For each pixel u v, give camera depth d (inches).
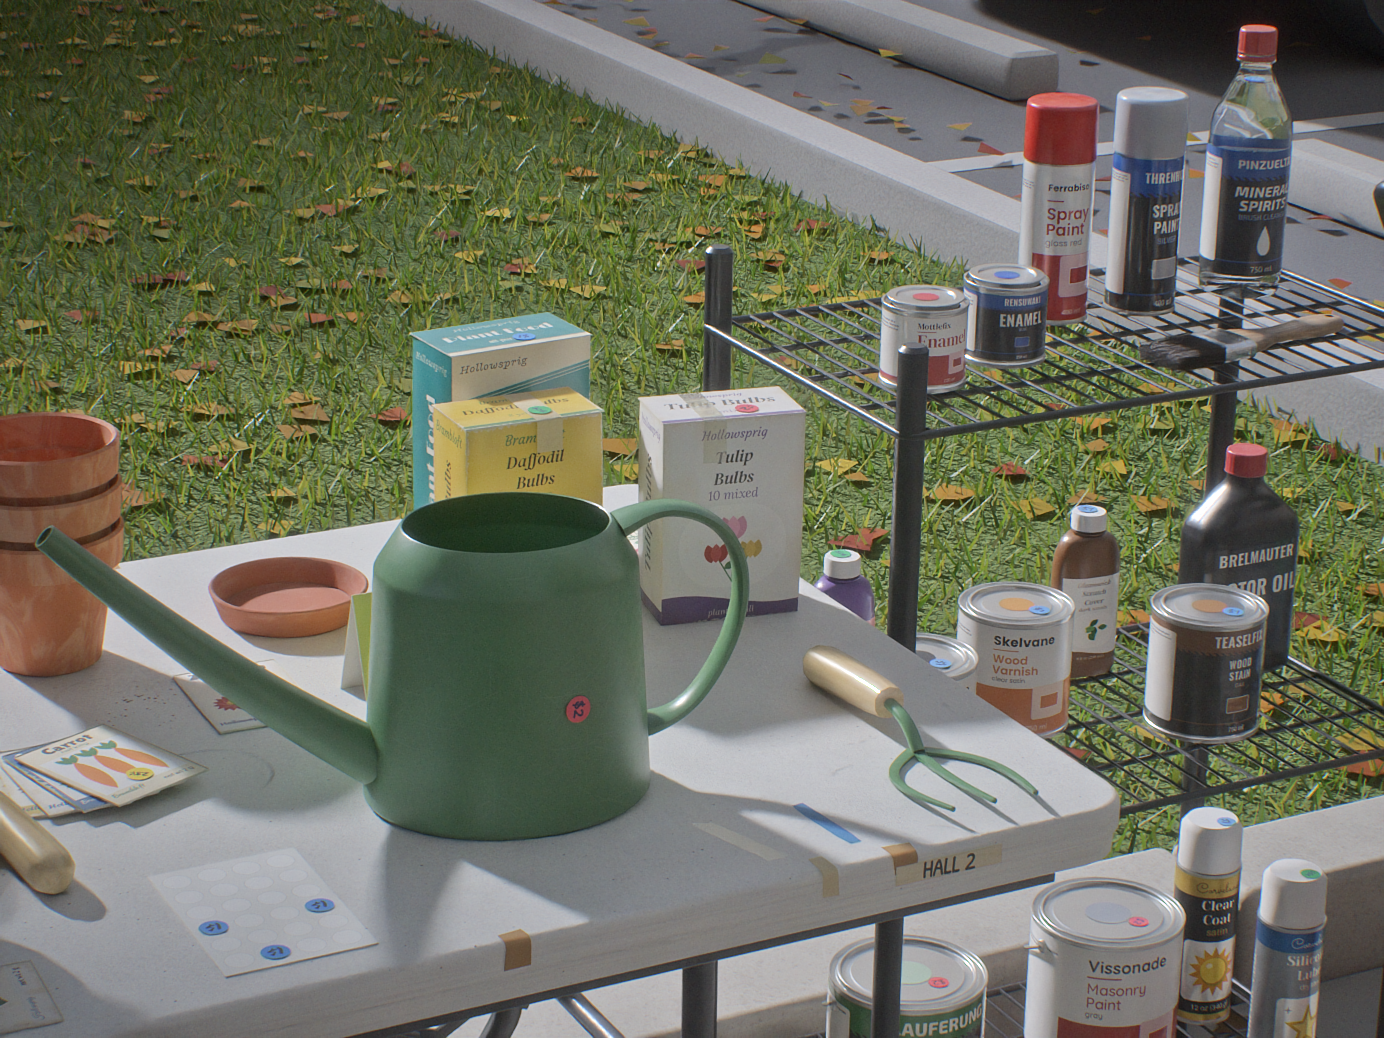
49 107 295.39
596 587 82.59
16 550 91.73
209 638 82.36
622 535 84.41
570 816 83.92
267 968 76.79
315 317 232.80
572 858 82.77
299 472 200.99
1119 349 229.44
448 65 319.81
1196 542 116.99
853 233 259.42
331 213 262.20
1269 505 117.47
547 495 86.23
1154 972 118.31
